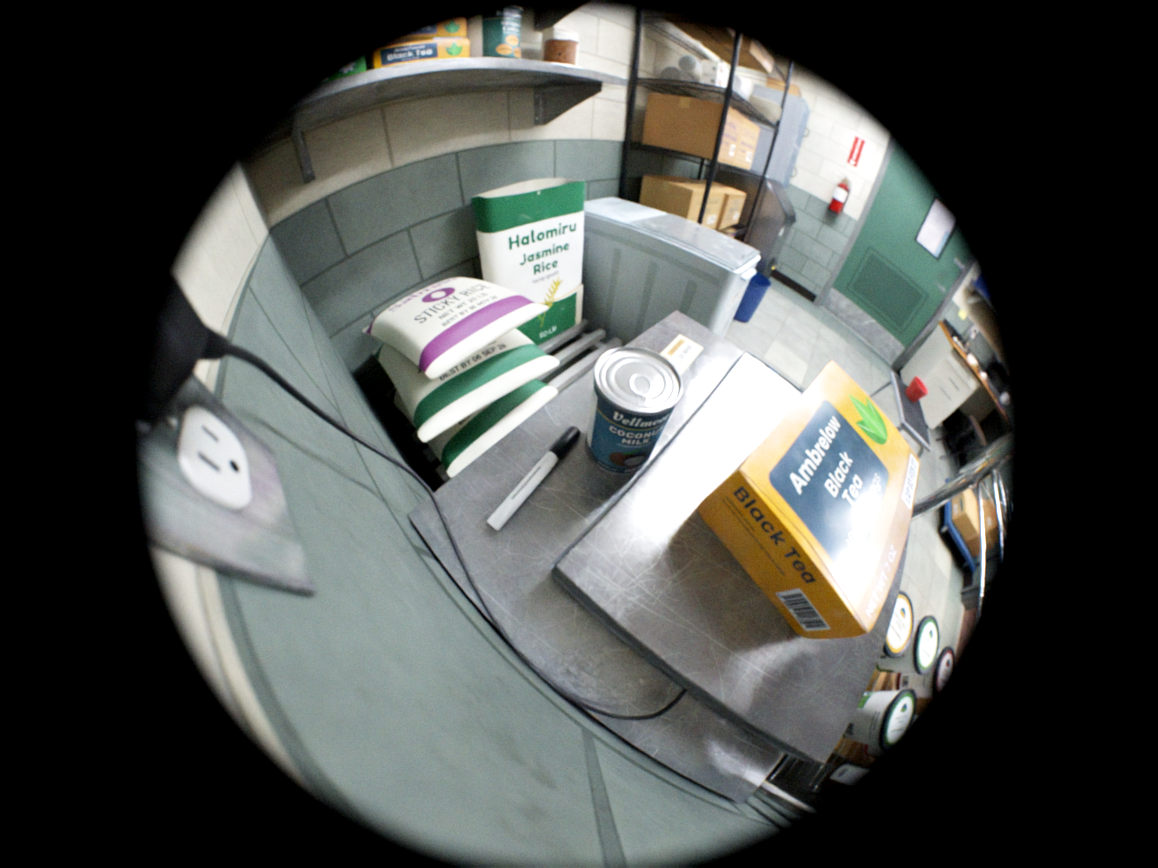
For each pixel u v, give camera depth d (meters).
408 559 0.185
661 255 0.871
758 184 1.206
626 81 0.427
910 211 0.832
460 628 0.164
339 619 0.066
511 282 0.881
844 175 1.077
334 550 0.096
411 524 0.278
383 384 0.959
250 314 0.118
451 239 0.792
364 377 0.874
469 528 0.275
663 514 0.213
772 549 0.153
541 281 0.959
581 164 0.884
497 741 0.076
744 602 0.176
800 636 0.157
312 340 0.357
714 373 0.400
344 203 0.459
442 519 0.272
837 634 0.120
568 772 0.082
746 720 0.128
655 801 0.085
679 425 0.348
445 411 0.674
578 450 0.325
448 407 0.677
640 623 0.172
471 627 0.185
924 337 1.345
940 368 1.086
